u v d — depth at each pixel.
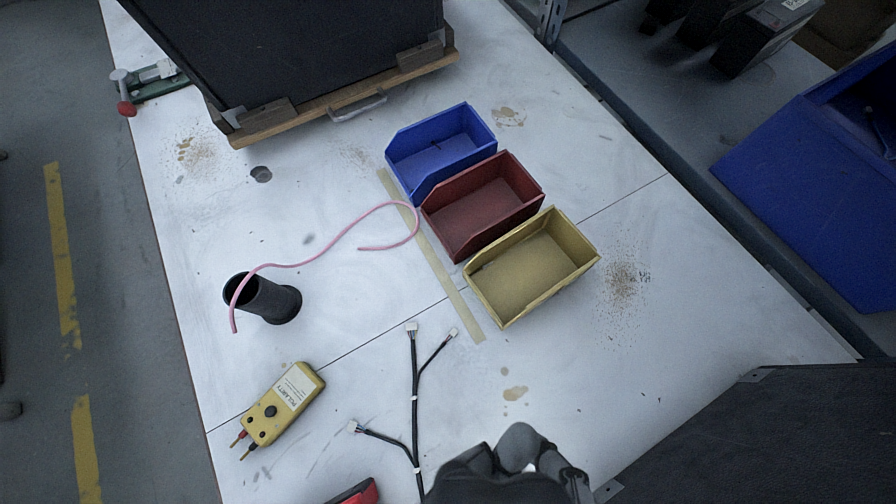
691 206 0.544
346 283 0.493
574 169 0.573
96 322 1.263
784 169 0.449
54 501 1.044
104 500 1.045
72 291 1.310
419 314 0.475
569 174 0.568
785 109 0.417
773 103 0.605
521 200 0.539
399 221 0.533
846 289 0.453
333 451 0.409
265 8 0.413
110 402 1.155
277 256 0.510
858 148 0.373
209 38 0.409
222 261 0.507
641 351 0.455
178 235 0.524
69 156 1.567
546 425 0.420
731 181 0.520
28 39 1.889
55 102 1.701
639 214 0.538
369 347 0.457
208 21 0.394
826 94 0.517
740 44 0.588
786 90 0.617
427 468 0.402
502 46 0.694
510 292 0.482
